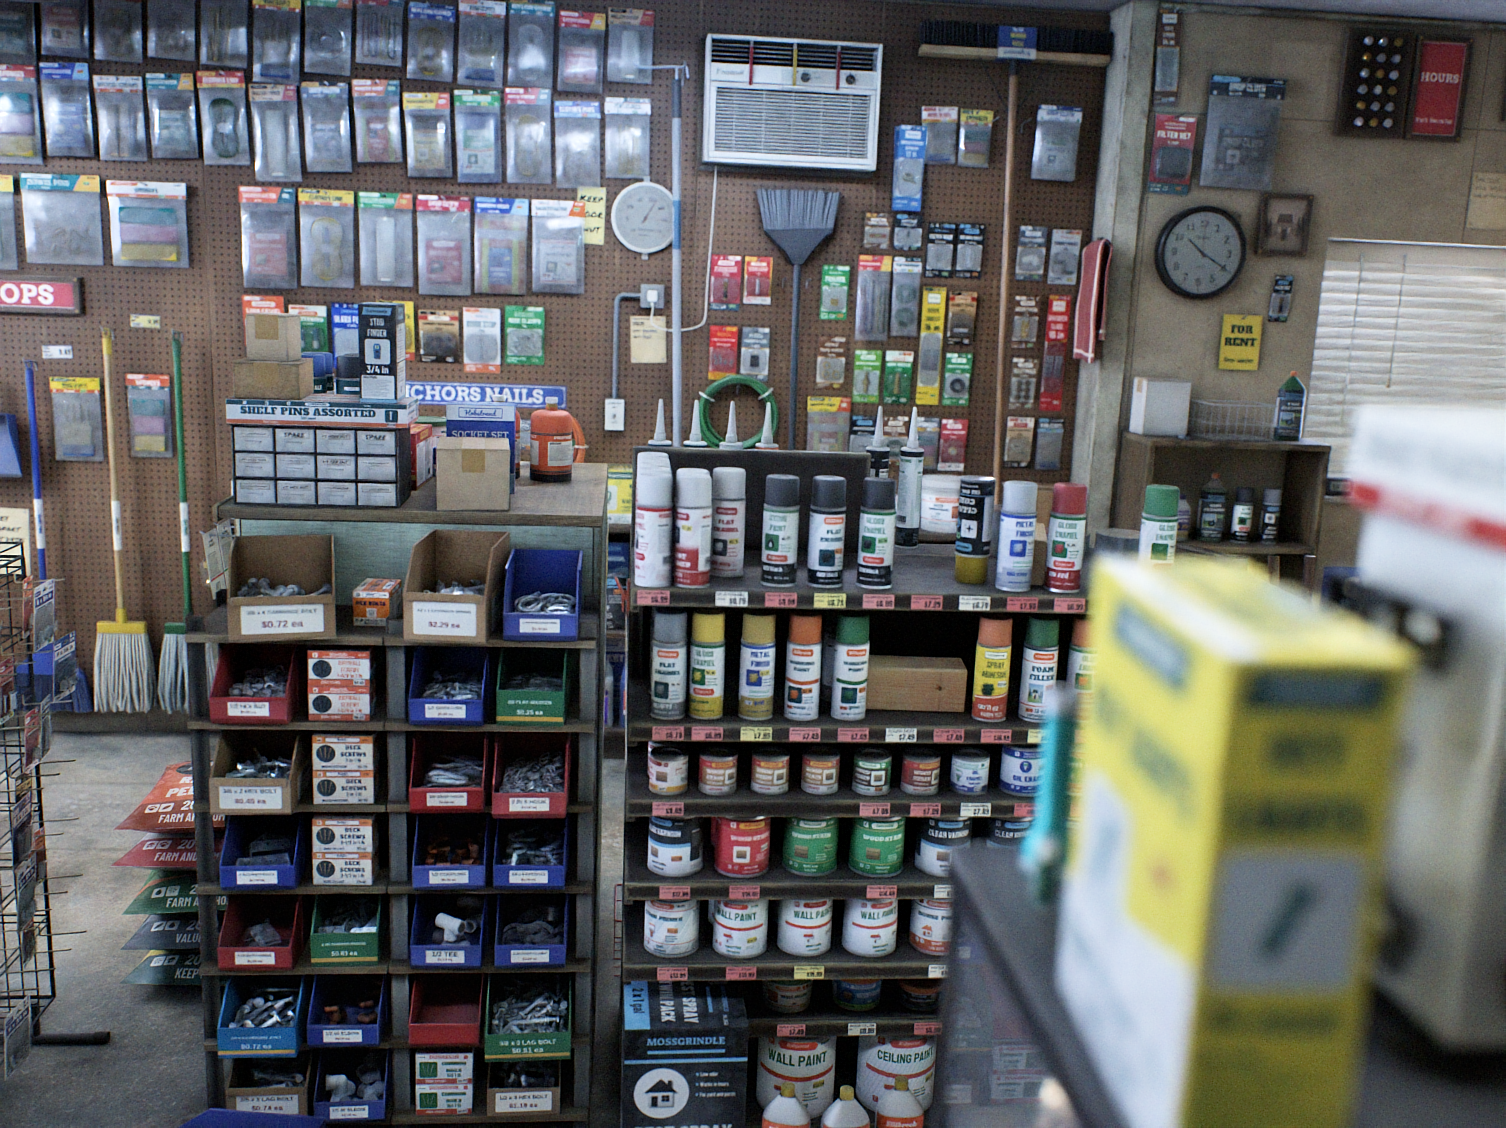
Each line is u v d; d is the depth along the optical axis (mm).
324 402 2791
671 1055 2641
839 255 5095
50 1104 2937
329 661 2617
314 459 2831
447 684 2783
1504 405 5385
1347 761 614
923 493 5118
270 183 4857
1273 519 5013
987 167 5080
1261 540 5045
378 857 2773
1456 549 746
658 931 2674
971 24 4906
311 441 2806
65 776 4766
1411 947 747
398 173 4890
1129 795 726
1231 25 4835
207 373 4971
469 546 2811
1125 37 4856
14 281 4833
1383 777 616
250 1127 2731
